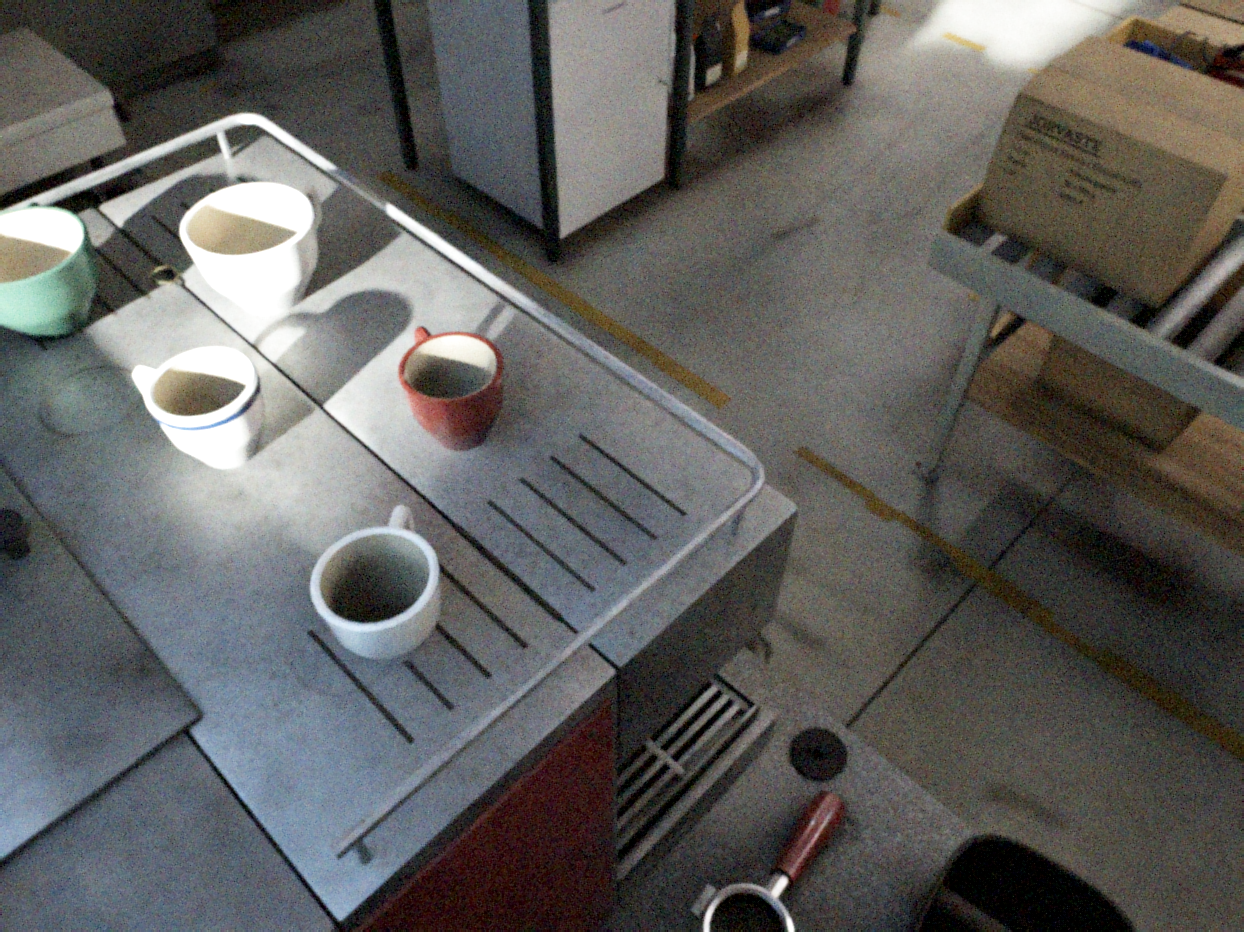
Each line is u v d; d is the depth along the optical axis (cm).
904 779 92.8
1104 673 203.7
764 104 348.2
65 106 105.5
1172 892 175.7
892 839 89.2
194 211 67.0
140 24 331.2
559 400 64.5
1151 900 174.7
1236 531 195.0
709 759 83.3
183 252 74.1
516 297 66.4
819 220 304.1
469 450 61.6
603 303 277.7
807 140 333.4
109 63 330.9
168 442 61.8
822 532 226.4
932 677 202.7
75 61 323.0
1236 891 175.9
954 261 196.9
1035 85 181.0
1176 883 176.7
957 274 198.1
